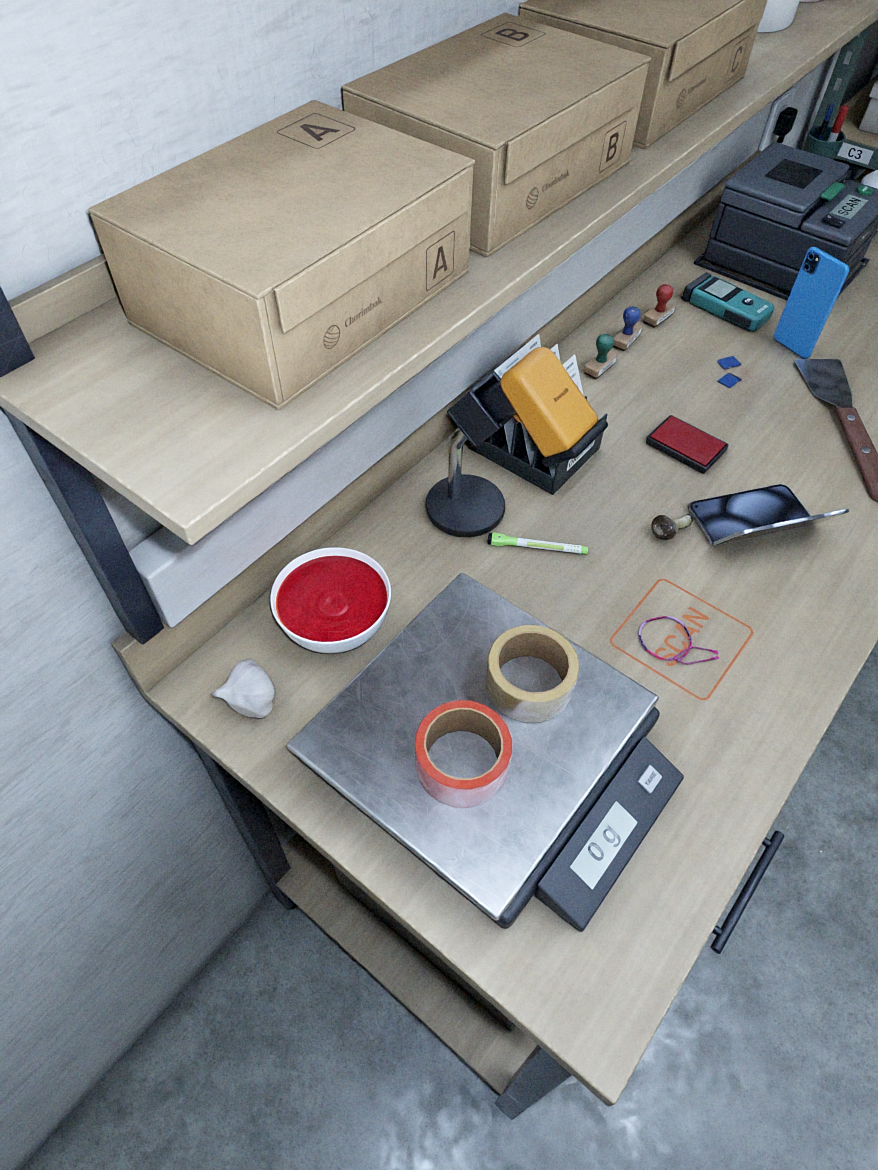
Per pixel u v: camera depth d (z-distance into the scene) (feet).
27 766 2.776
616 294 4.579
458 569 3.348
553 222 2.274
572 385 2.781
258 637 3.133
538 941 2.462
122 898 3.804
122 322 1.970
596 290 4.323
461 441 3.235
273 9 2.028
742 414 3.956
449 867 2.440
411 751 2.672
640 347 4.280
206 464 1.672
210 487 1.632
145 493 1.620
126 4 1.746
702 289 4.447
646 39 2.339
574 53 2.269
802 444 3.827
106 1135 4.592
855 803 5.823
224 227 1.691
